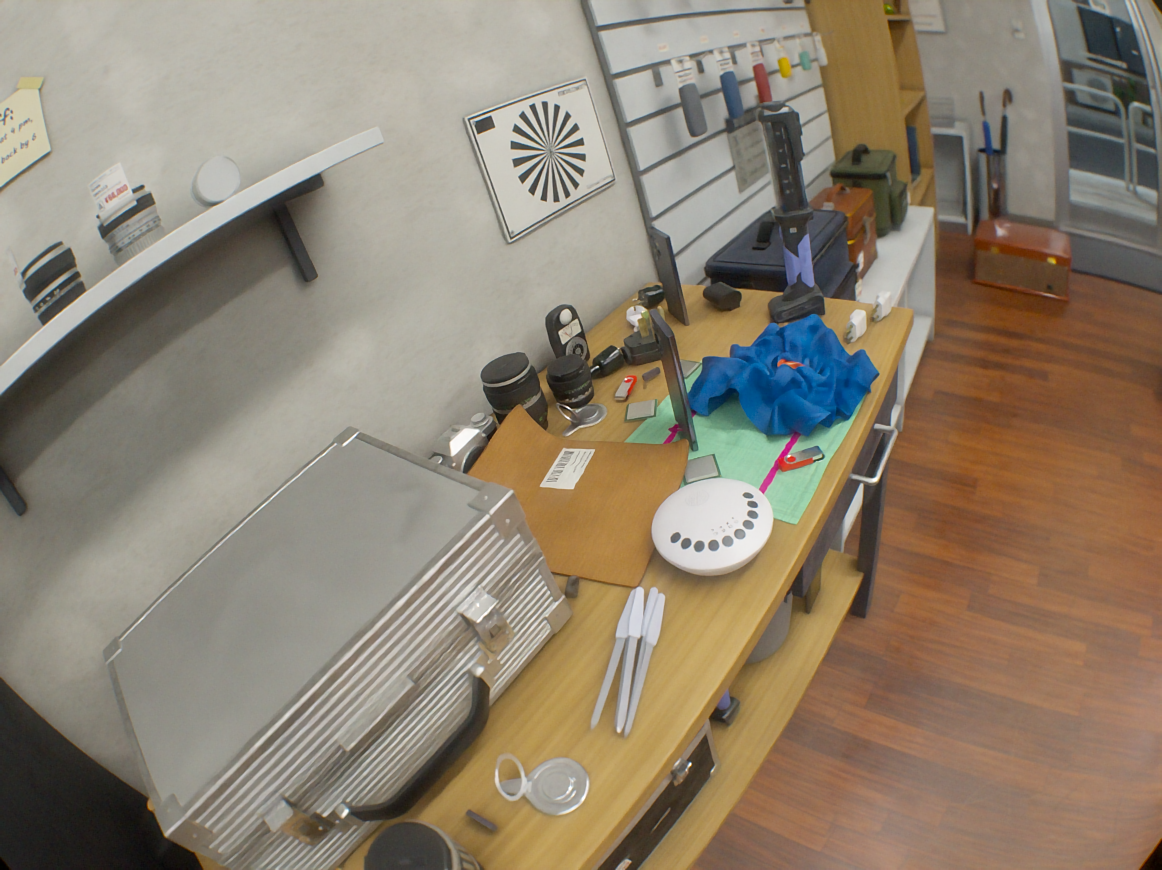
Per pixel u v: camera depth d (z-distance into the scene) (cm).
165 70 44.0
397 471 54.1
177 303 53.8
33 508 42.8
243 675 37.4
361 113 64.9
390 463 55.6
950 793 82.6
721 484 59.6
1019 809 70.9
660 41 101.5
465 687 46.6
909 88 206.5
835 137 185.7
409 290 77.3
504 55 78.7
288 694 35.1
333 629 39.4
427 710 43.6
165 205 49.7
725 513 55.6
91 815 33.0
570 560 62.3
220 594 46.2
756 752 92.7
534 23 81.0
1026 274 202.6
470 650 46.4
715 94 120.1
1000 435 153.0
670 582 56.5
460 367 86.8
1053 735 79.4
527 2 78.7
